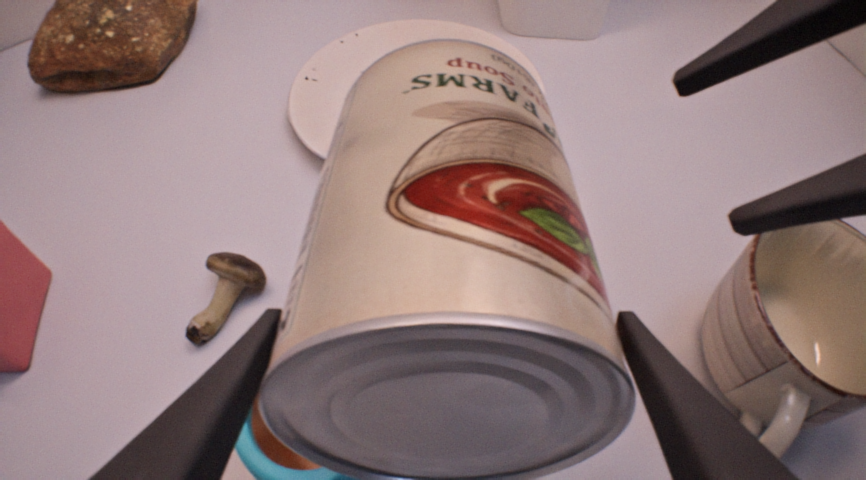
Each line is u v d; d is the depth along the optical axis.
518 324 0.077
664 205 0.337
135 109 0.400
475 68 0.143
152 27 0.392
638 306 0.292
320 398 0.100
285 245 0.317
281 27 0.466
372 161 0.114
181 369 0.268
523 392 0.096
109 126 0.389
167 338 0.279
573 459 0.119
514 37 0.452
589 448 0.116
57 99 0.417
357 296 0.085
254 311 0.290
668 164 0.360
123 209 0.335
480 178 0.104
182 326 0.283
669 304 0.292
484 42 0.420
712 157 0.365
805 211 0.081
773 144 0.377
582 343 0.080
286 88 0.409
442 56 0.147
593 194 0.342
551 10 0.426
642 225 0.327
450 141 0.113
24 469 0.226
